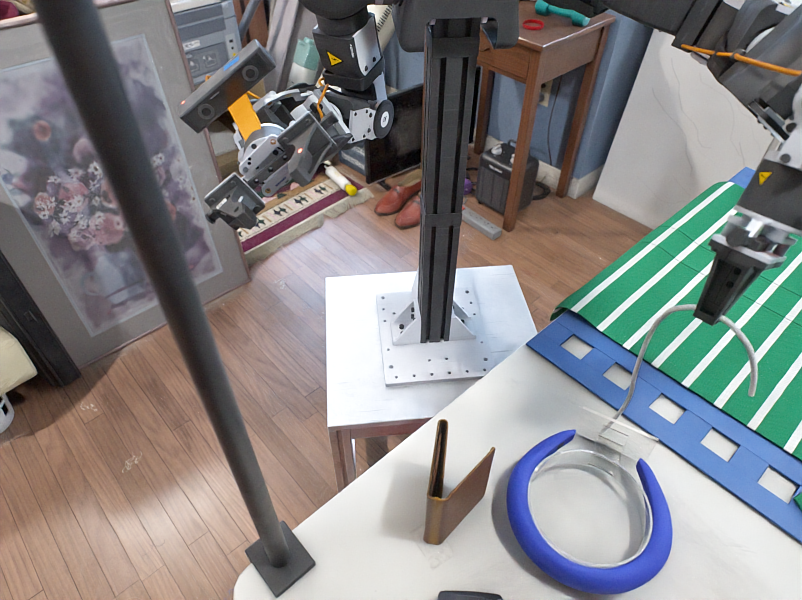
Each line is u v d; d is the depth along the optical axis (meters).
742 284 0.472
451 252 0.983
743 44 0.531
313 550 0.600
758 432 0.697
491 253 2.097
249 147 0.586
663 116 2.016
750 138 1.839
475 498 0.615
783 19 0.529
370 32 0.742
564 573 0.552
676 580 0.581
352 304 1.238
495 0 0.667
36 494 1.415
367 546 0.604
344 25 0.704
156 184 0.262
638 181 2.176
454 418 0.719
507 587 0.575
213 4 2.031
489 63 1.864
